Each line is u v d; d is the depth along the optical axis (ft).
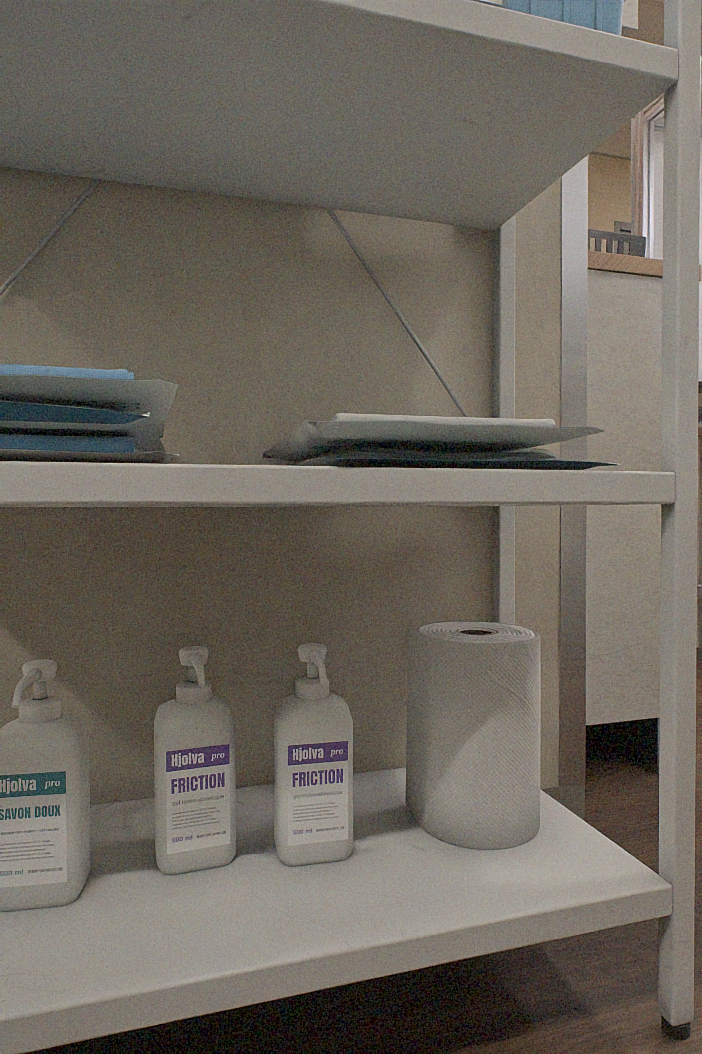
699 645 7.315
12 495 1.392
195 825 1.959
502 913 1.762
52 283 2.396
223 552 2.587
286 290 2.638
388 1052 1.872
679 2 1.849
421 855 2.059
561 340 2.991
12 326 2.362
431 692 2.165
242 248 2.586
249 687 2.626
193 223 2.532
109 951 1.616
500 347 2.828
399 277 2.771
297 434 1.807
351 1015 2.010
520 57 1.749
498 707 2.079
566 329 2.997
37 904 1.782
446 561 2.857
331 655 2.719
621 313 3.704
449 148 2.189
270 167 2.307
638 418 3.749
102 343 2.448
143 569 2.504
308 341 2.667
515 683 2.094
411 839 2.159
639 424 3.752
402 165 2.296
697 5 1.861
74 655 2.441
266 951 1.614
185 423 2.537
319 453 2.187
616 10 1.938
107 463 1.448
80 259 2.421
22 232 2.365
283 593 2.658
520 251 2.929
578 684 3.051
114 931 1.692
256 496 1.537
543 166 2.306
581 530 3.039
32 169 2.315
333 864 2.009
